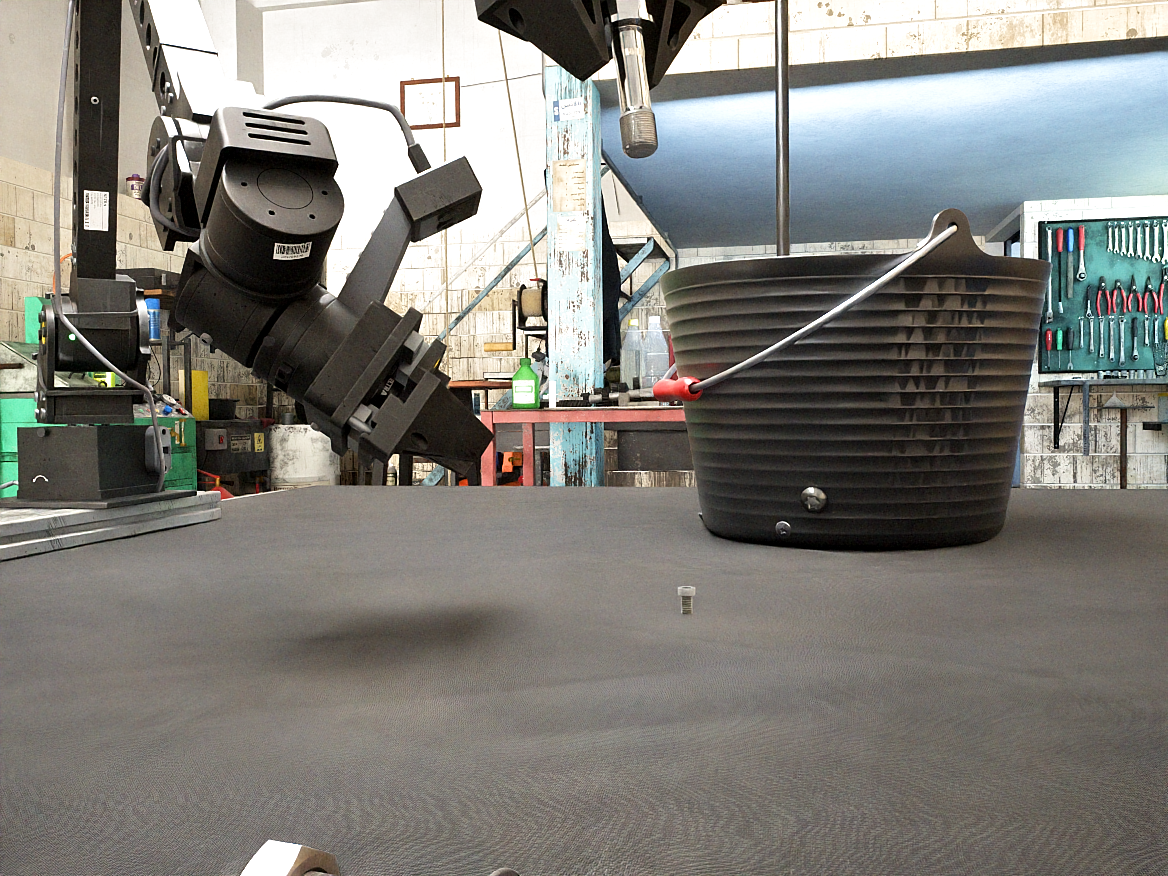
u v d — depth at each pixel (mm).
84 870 256
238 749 347
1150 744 341
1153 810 286
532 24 449
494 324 6442
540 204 6384
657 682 425
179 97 585
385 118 6572
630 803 295
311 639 514
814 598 607
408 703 399
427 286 6524
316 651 488
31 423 4173
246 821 286
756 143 3741
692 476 6219
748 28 2905
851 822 280
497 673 443
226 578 707
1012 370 804
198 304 515
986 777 313
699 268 831
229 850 267
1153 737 348
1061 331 4810
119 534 936
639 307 6256
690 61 2940
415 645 498
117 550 859
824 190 4570
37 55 4842
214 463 5132
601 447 3113
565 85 3015
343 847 268
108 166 910
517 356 6418
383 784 313
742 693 407
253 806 296
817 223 5392
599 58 441
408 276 6548
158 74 628
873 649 478
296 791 308
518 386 2787
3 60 4632
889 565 729
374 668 454
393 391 542
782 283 780
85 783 317
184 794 306
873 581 664
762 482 823
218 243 485
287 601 618
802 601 598
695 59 2937
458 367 6497
